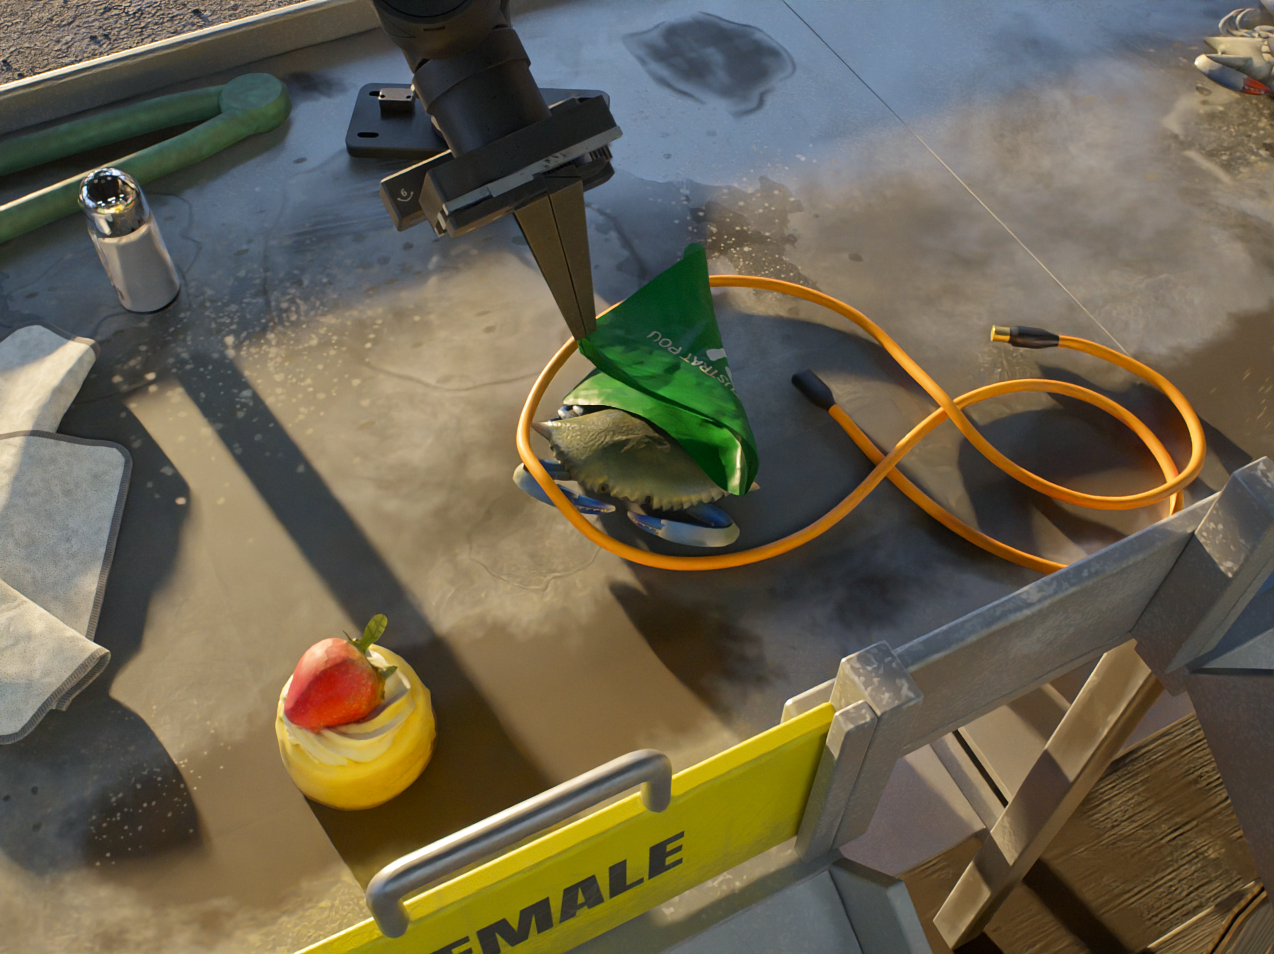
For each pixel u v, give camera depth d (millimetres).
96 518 717
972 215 889
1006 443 767
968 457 760
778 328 821
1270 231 886
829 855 614
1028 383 785
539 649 678
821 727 518
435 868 438
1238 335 824
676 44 1004
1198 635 643
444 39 591
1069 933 1433
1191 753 1572
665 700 661
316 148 921
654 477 710
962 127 948
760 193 899
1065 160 928
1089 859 1486
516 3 1034
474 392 785
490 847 444
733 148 928
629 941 588
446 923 478
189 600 692
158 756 637
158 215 876
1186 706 1298
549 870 487
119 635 678
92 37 2425
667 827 515
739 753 511
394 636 682
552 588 701
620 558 714
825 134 940
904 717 507
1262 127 956
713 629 687
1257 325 830
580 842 488
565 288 680
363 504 733
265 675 666
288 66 980
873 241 871
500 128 638
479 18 590
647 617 691
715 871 595
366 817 620
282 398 779
